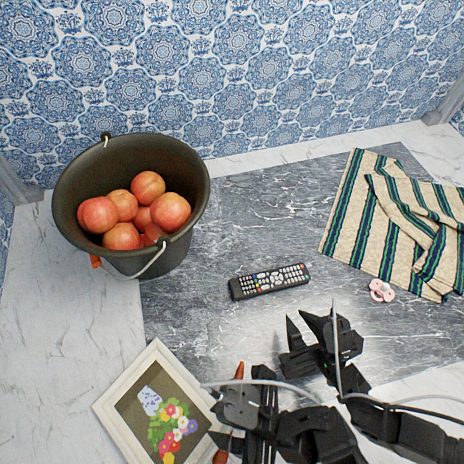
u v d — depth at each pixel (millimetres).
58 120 795
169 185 843
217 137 966
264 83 854
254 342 694
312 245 834
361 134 1089
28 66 679
